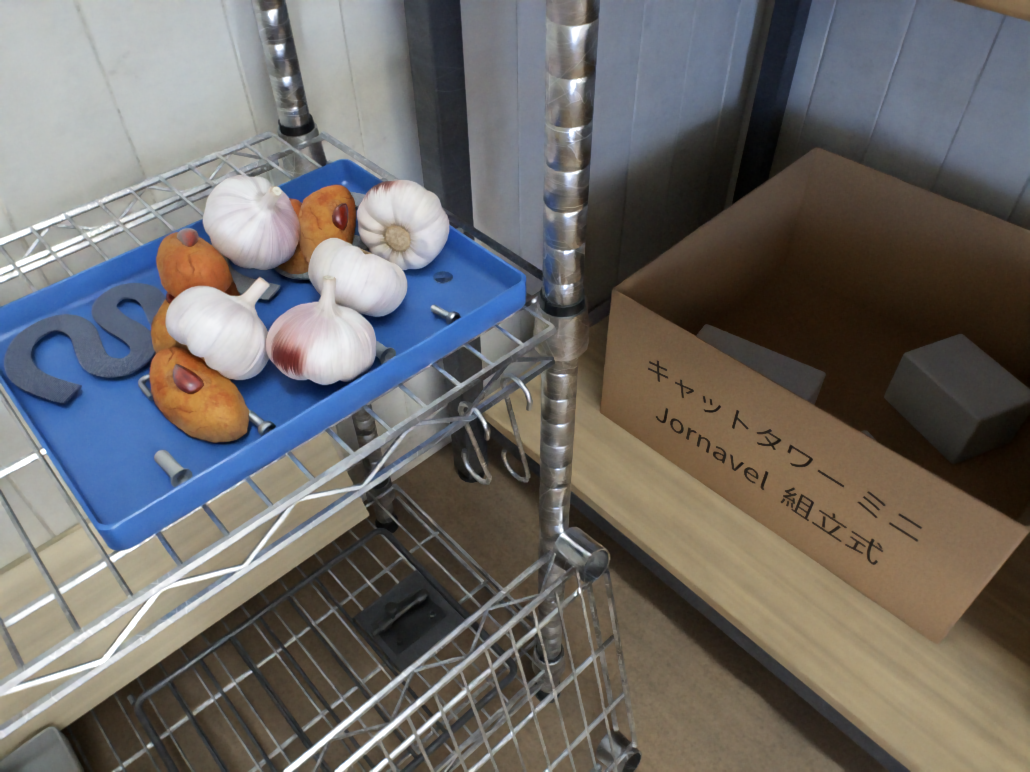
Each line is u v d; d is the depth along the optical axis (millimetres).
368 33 727
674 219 1294
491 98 875
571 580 1018
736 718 893
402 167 840
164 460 403
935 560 725
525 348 474
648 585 1011
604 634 966
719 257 1012
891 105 1084
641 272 882
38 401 446
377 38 736
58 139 595
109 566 374
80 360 459
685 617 979
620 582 1015
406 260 505
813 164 1071
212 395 412
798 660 773
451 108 730
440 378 1086
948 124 1041
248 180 474
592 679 927
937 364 932
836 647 781
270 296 496
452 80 713
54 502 764
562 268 466
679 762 862
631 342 881
